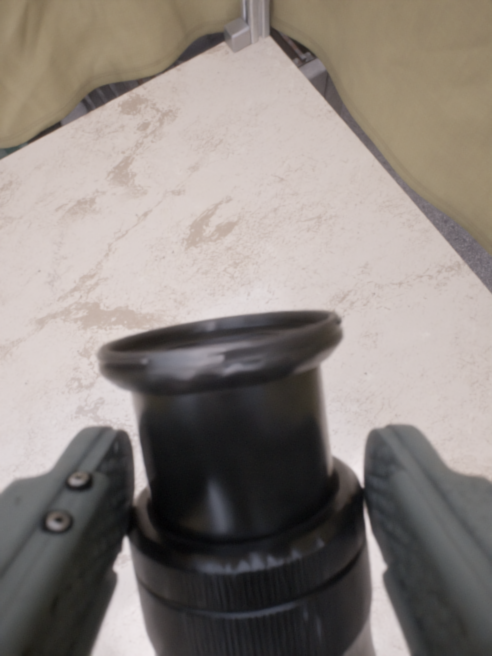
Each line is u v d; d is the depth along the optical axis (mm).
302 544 83
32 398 315
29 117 366
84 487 74
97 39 352
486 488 72
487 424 290
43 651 58
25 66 330
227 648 82
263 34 392
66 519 66
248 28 379
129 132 377
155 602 90
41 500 69
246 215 346
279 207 346
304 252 334
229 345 75
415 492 73
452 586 55
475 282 319
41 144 379
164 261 339
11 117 356
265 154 361
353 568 91
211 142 368
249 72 387
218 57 394
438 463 81
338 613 87
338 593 87
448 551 59
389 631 260
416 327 312
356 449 291
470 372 300
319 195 347
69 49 350
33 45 323
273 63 388
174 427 85
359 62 326
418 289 320
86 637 71
